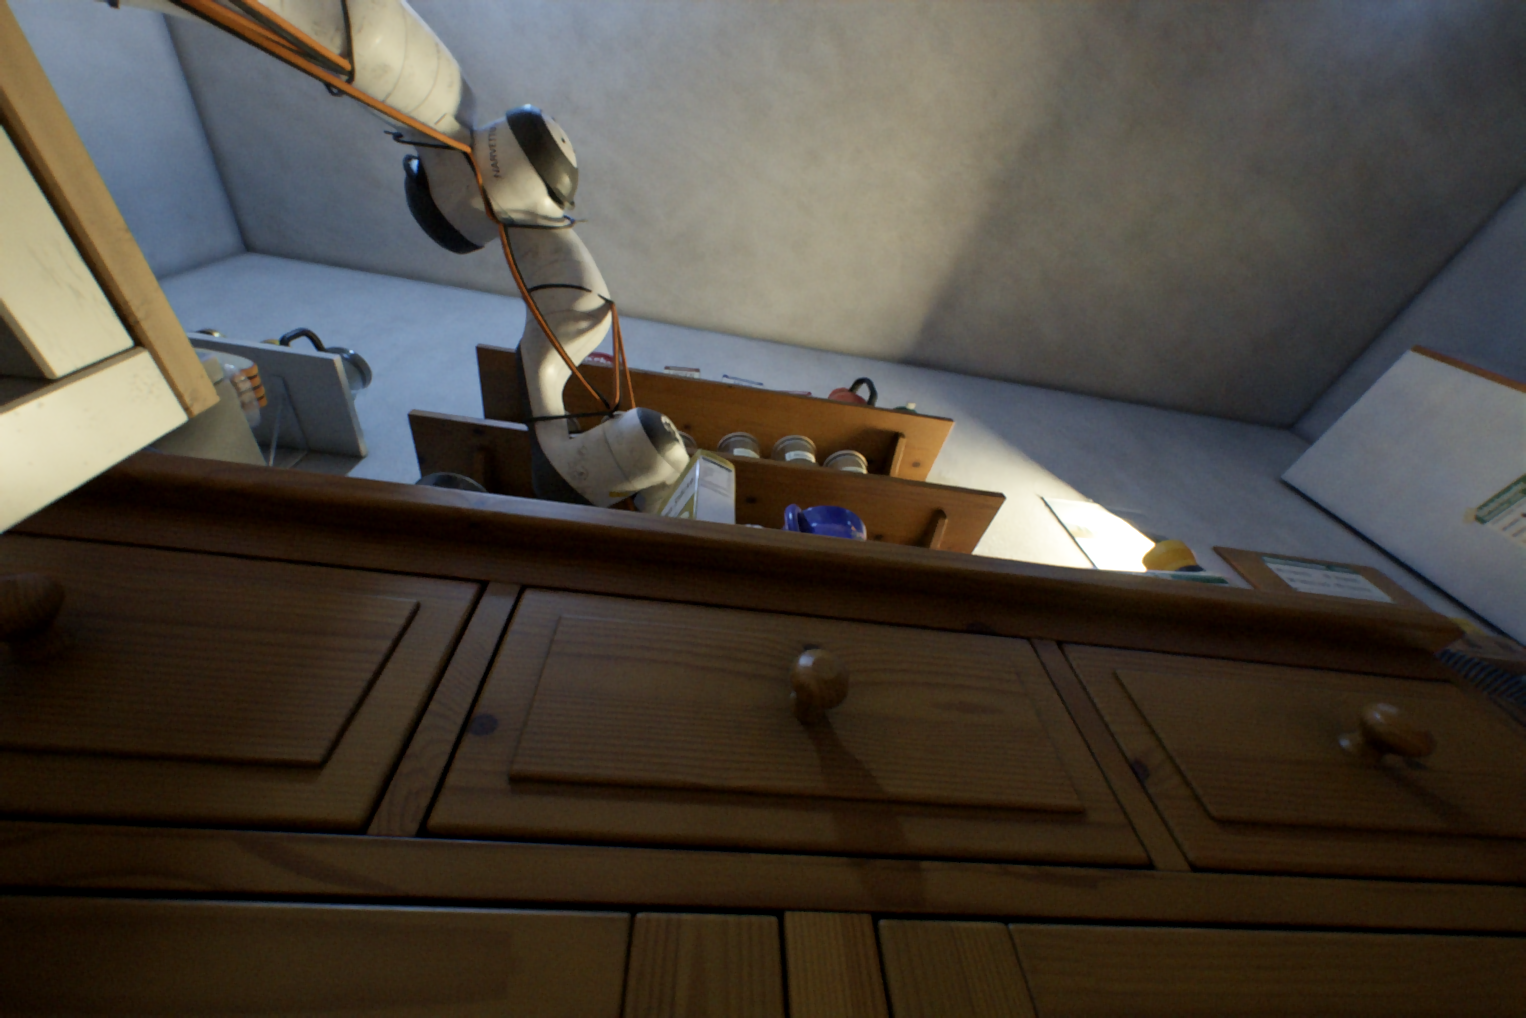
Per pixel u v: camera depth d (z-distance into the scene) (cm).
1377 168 169.1
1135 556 127.3
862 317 195.2
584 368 113.7
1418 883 28.5
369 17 45.6
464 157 60.8
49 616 23.6
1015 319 196.9
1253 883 26.9
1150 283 189.8
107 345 17.3
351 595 29.9
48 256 15.5
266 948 18.7
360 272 180.0
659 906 21.9
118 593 27.5
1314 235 181.0
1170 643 40.1
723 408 120.4
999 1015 20.8
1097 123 160.2
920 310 194.0
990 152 164.2
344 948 19.0
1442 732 37.1
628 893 21.8
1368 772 33.1
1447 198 174.9
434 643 28.9
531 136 60.5
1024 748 30.0
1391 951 25.4
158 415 18.9
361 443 103.9
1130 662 37.5
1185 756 31.6
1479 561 134.3
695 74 151.0
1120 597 40.5
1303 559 139.6
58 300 15.9
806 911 22.5
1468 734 37.4
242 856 20.5
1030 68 151.8
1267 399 220.0
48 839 19.9
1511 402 132.7
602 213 172.3
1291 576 131.5
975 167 166.5
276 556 31.7
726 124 158.3
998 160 165.5
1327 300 195.0
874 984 21.0
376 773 23.5
